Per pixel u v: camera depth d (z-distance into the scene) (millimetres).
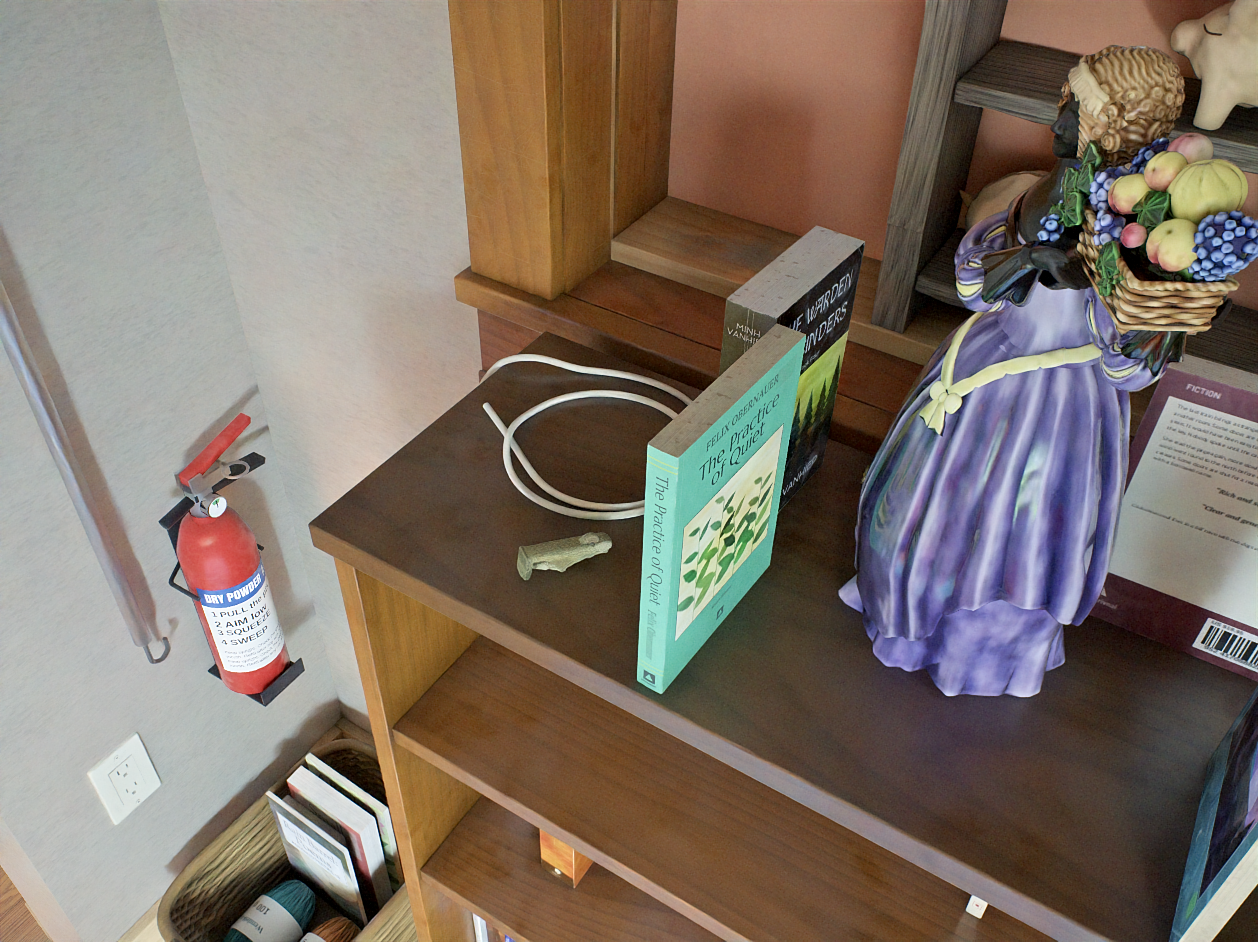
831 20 862
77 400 1102
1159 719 610
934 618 576
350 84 943
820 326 646
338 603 1530
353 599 755
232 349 1255
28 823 1262
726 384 540
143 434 1190
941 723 604
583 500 726
